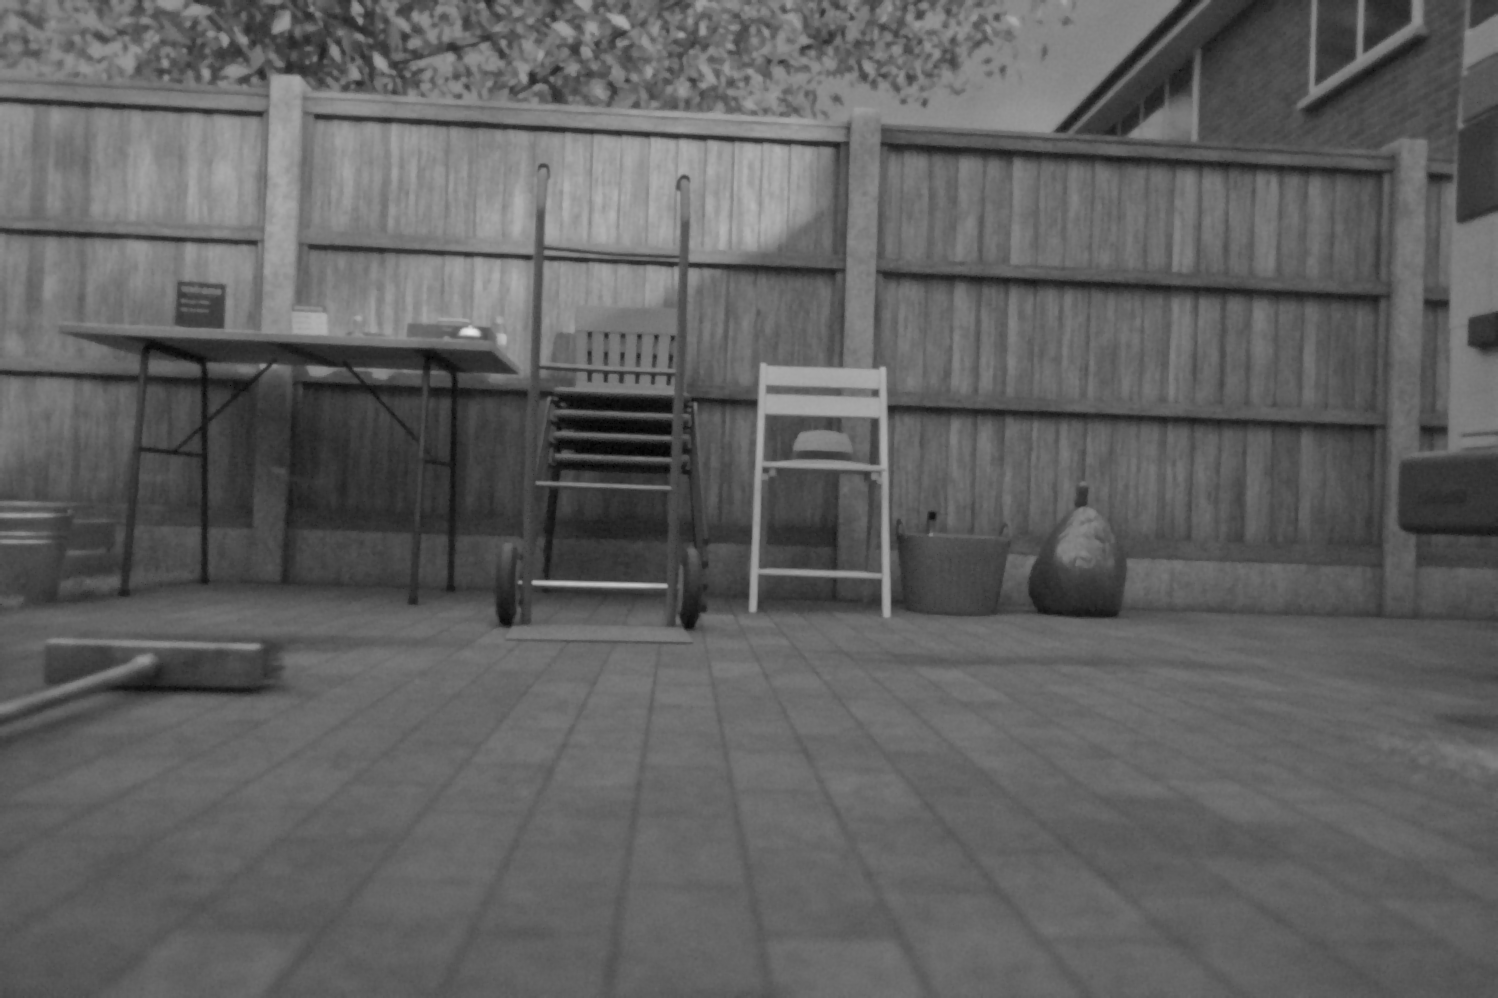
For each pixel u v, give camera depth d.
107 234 3.730
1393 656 2.683
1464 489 2.293
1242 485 3.956
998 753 1.401
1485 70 2.442
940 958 0.740
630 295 3.831
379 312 3.782
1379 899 0.891
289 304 3.701
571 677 1.902
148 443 3.730
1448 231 4.004
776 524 3.857
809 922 0.797
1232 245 3.955
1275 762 1.405
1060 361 3.921
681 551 3.806
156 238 3.737
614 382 3.625
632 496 3.827
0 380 3.703
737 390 3.819
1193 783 1.274
